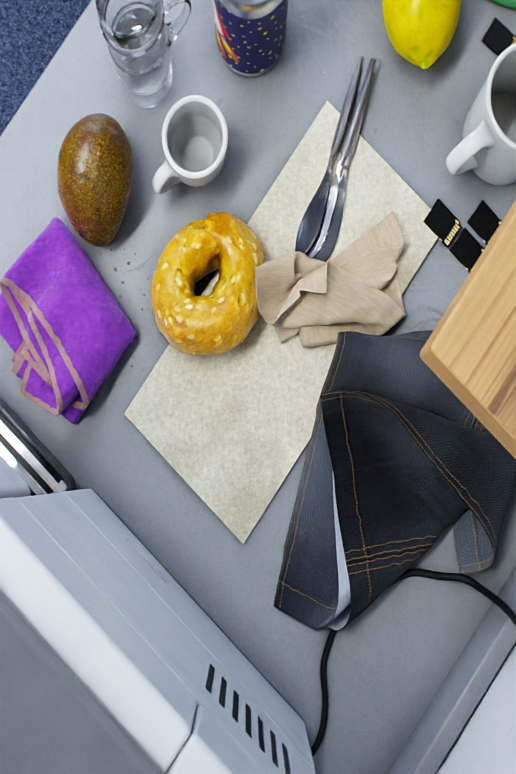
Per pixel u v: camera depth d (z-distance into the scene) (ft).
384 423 2.627
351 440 2.629
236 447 2.649
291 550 2.634
